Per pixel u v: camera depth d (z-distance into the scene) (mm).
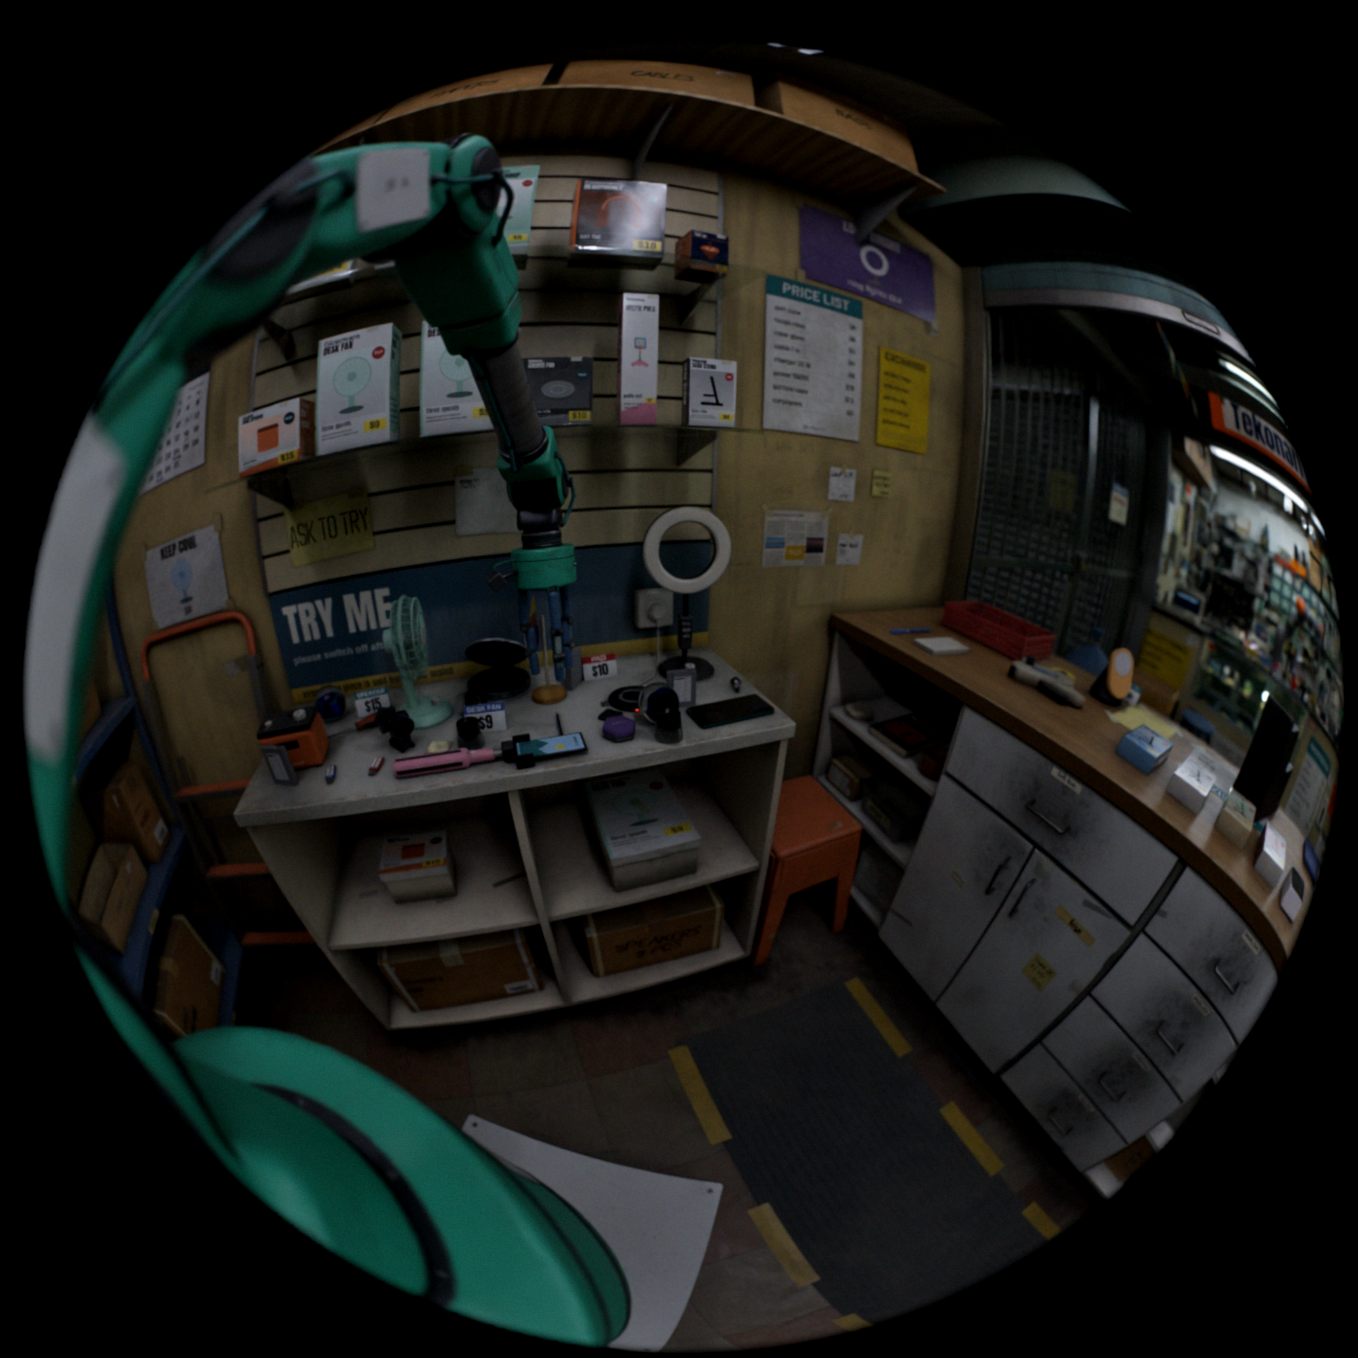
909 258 945
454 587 981
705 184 709
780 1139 834
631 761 820
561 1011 1171
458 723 804
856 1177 704
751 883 1172
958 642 1162
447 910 936
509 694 971
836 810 1316
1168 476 1818
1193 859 448
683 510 965
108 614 566
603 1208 495
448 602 989
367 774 724
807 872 1239
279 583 809
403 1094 173
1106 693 878
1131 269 427
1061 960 708
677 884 1055
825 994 1227
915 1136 779
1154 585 2163
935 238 926
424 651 853
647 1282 340
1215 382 791
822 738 1542
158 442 65
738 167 707
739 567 1224
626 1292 146
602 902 999
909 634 1232
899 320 1043
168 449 538
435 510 893
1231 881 356
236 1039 156
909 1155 730
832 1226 580
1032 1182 502
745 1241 571
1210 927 380
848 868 1312
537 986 1118
